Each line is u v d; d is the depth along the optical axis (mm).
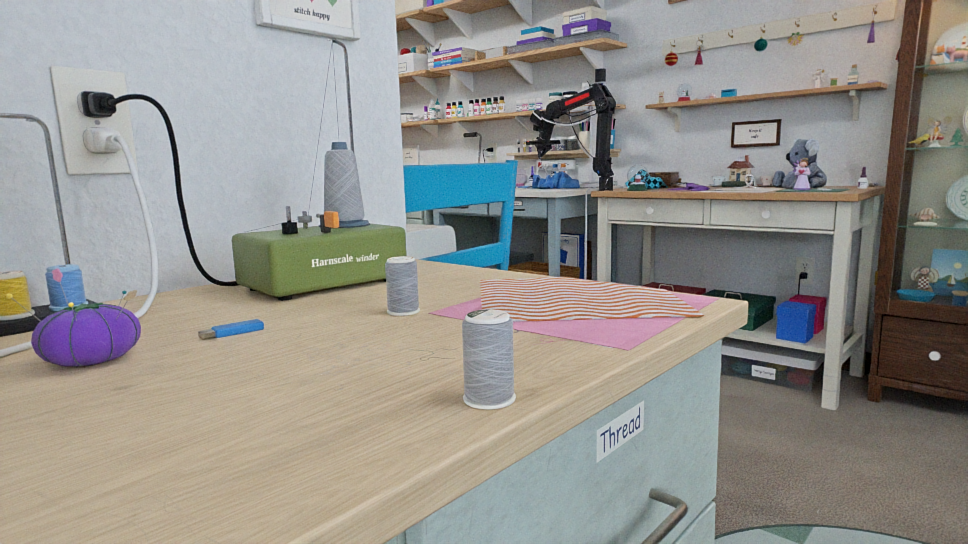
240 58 812
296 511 266
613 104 2607
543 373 428
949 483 1694
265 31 834
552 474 418
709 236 2882
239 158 824
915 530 1489
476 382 366
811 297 2453
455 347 493
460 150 3859
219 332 538
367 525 272
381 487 283
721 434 2000
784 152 2617
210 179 798
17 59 643
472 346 364
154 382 433
